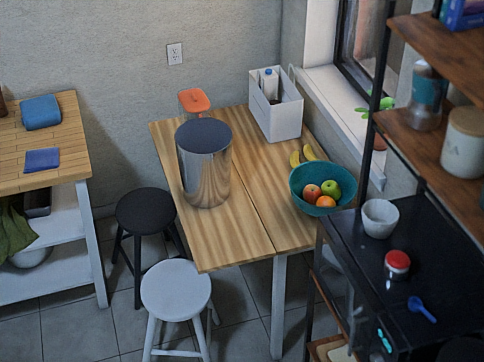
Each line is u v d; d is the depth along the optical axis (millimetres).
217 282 3153
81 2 2813
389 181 2343
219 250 2366
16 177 2533
